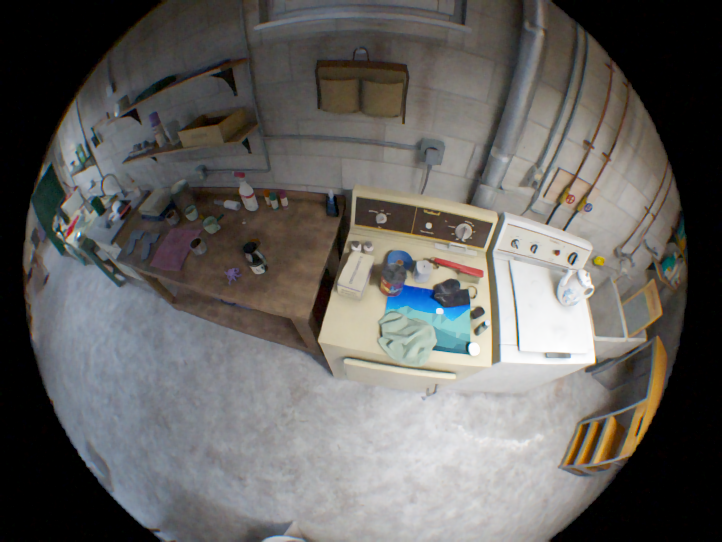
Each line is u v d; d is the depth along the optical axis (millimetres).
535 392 1494
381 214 1114
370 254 1111
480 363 832
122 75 589
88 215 1524
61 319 1606
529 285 999
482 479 1150
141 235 1280
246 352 1741
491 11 376
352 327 927
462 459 1274
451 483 1170
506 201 1101
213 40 603
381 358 933
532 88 529
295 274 1121
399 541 895
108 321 1754
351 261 988
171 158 1248
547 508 764
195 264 1151
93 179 1479
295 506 1084
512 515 860
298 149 1134
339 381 1647
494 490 1068
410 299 988
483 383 1220
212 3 403
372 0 491
